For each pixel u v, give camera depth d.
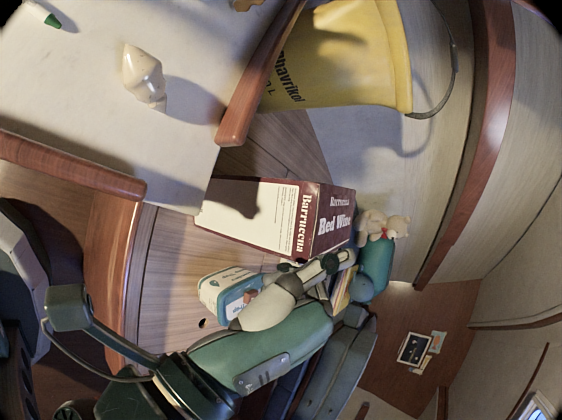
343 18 0.196
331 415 0.713
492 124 0.279
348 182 0.871
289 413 0.793
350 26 0.203
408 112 0.306
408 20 0.280
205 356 0.106
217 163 0.388
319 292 0.155
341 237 0.327
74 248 0.531
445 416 0.821
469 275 1.277
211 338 0.116
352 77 0.267
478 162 0.386
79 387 0.463
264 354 0.113
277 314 0.127
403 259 1.361
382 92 0.292
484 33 0.145
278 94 0.319
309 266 0.156
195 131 0.151
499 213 0.682
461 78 0.336
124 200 0.271
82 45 0.055
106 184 0.087
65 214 0.488
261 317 0.125
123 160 0.110
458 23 0.205
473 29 0.185
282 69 0.270
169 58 0.112
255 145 0.462
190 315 0.393
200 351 0.109
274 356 0.114
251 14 0.152
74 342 0.502
